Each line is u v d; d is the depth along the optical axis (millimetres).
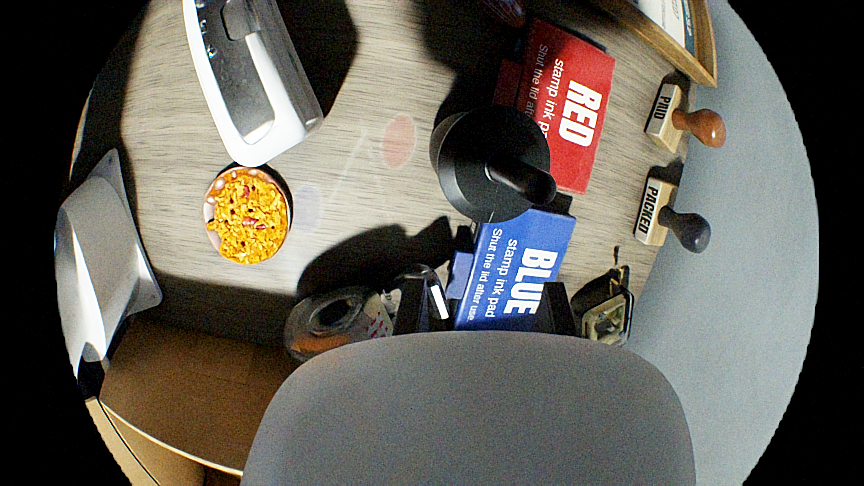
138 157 146
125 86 116
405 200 206
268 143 103
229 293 204
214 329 212
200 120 154
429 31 165
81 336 85
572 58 167
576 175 199
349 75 168
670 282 274
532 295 230
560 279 257
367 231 209
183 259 185
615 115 209
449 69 178
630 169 230
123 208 149
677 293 263
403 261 222
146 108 135
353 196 198
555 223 210
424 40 167
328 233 204
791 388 73
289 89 101
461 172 131
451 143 127
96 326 108
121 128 130
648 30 159
